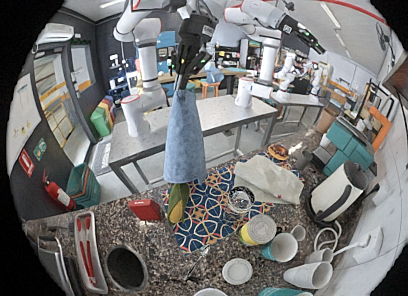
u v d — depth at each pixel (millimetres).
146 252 261
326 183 322
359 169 224
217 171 509
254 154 588
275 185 440
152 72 546
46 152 474
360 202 292
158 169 1580
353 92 3637
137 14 163
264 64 731
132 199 386
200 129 377
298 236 300
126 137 649
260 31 572
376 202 176
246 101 953
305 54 4860
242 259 268
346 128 356
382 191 156
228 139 2091
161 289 180
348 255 142
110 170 1463
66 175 786
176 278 218
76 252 141
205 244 300
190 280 219
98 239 237
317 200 336
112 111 2398
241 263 256
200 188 449
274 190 423
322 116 740
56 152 661
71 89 1005
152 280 197
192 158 346
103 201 1112
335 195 265
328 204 286
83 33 781
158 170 1568
